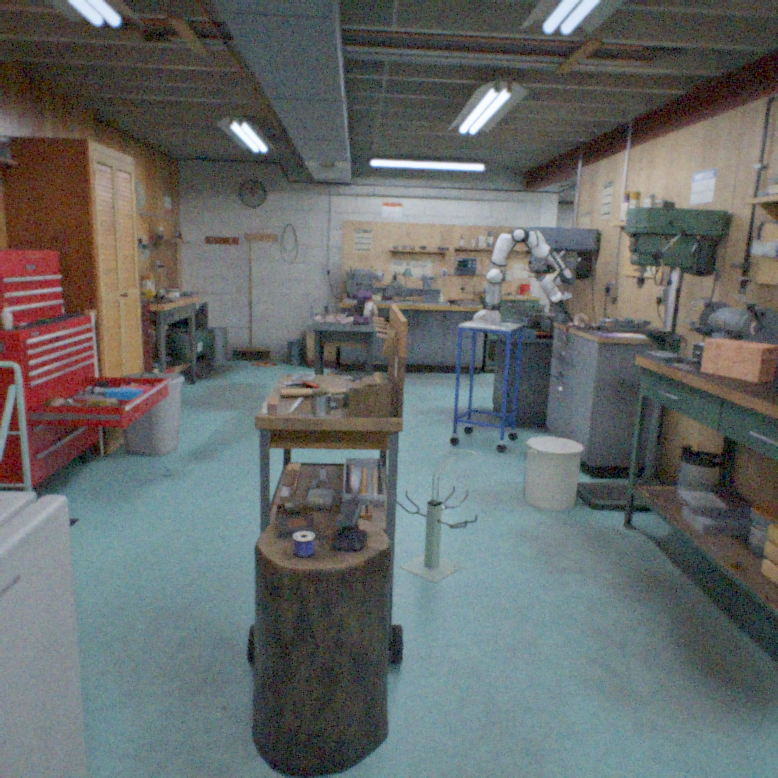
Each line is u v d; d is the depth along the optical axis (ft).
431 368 24.614
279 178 24.650
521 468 13.742
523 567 9.310
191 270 25.204
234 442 14.885
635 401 12.883
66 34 10.520
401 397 6.396
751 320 8.915
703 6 8.430
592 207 17.416
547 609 8.209
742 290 10.404
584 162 18.644
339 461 13.784
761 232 10.083
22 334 10.031
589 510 11.542
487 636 7.575
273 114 15.882
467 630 7.683
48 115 14.182
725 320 9.352
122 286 14.216
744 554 8.305
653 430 11.788
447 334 24.155
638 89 12.393
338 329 14.817
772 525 7.542
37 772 3.866
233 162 24.449
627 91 13.651
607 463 13.130
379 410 6.403
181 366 20.268
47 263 11.659
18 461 10.336
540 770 5.609
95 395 11.823
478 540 10.152
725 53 10.952
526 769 5.615
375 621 5.523
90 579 8.553
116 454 13.730
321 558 5.304
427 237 25.323
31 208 12.511
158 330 17.373
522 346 16.666
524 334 16.836
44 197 12.481
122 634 7.364
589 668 7.044
